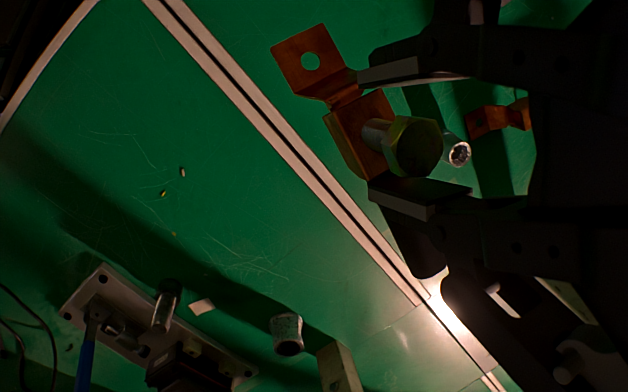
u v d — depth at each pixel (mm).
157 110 276
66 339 373
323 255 377
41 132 260
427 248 143
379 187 121
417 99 315
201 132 293
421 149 103
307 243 366
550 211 60
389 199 116
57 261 321
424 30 80
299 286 392
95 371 409
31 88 240
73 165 281
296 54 158
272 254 365
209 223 335
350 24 273
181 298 371
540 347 69
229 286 375
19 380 392
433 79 95
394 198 113
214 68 270
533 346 70
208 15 250
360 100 126
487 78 61
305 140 314
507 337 74
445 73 92
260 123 299
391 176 135
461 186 109
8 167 265
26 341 365
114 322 354
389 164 108
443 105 322
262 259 366
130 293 343
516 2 283
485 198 99
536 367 66
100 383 422
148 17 240
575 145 52
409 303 441
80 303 337
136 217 317
